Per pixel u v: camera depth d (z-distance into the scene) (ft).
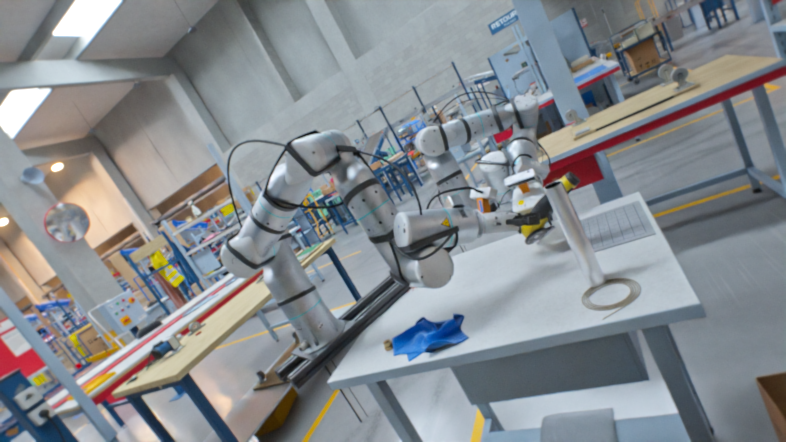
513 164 4.064
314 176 3.117
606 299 2.747
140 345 10.037
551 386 3.285
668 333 4.125
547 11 46.259
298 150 3.073
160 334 10.336
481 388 3.547
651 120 6.517
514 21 47.761
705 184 8.343
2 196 20.103
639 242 3.186
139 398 7.977
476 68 51.205
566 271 3.344
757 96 6.122
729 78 6.144
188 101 69.036
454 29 50.348
